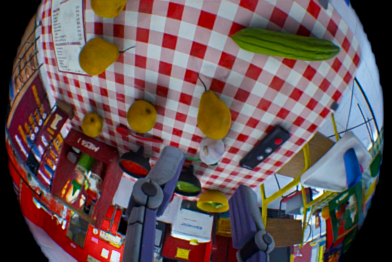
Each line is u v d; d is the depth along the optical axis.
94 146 0.489
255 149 0.374
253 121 0.334
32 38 0.820
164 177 0.066
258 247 0.055
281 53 0.193
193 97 0.320
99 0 0.148
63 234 3.264
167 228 2.534
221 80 0.283
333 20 0.146
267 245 0.055
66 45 0.259
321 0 0.133
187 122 0.370
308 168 0.432
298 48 0.180
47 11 0.179
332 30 0.159
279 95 0.278
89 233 3.819
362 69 0.659
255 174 0.477
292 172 0.730
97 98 0.366
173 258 2.216
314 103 0.268
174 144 0.436
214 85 0.293
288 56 0.193
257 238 0.058
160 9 0.211
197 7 0.203
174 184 0.067
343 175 0.391
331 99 0.248
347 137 0.265
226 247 2.548
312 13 0.159
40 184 1.544
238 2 0.187
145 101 0.326
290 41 0.179
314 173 0.371
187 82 0.298
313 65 0.218
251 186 0.536
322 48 0.163
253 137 0.367
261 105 0.303
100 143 0.502
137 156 0.432
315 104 0.269
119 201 0.872
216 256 2.406
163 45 0.254
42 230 2.557
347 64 0.184
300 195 1.164
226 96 0.305
